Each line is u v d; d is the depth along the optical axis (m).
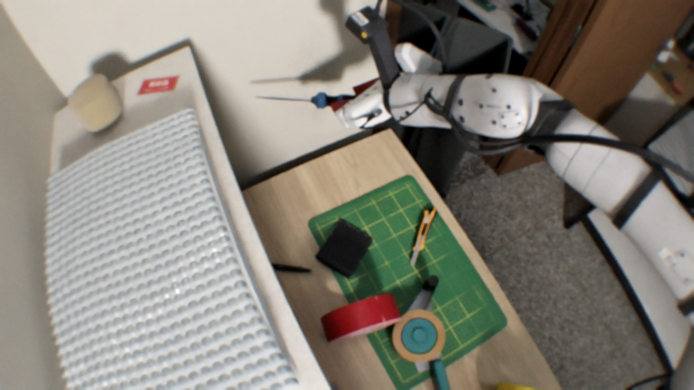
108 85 0.339
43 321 0.233
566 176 0.301
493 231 1.788
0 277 0.194
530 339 0.687
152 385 0.212
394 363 0.667
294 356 0.260
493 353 0.675
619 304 1.575
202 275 0.254
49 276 0.272
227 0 0.474
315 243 0.792
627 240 1.510
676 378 0.250
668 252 0.215
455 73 1.532
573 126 0.284
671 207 0.215
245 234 0.309
